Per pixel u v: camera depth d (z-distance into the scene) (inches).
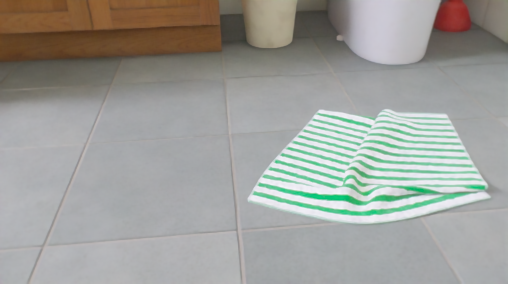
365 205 30.58
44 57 54.34
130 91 46.72
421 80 48.13
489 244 27.59
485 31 61.48
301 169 34.32
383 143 36.53
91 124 40.95
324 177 33.41
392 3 47.54
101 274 25.96
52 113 42.84
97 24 51.03
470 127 39.60
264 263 26.53
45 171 34.74
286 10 54.64
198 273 25.94
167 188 32.74
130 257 27.05
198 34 54.84
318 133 38.81
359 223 29.16
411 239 28.05
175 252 27.35
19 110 43.44
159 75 50.16
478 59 52.94
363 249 27.38
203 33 54.84
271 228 29.16
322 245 27.71
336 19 61.05
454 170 33.93
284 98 44.90
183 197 31.84
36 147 37.87
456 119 40.91
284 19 55.17
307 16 68.41
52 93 46.55
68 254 27.33
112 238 28.45
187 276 25.76
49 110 43.37
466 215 29.86
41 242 28.22
